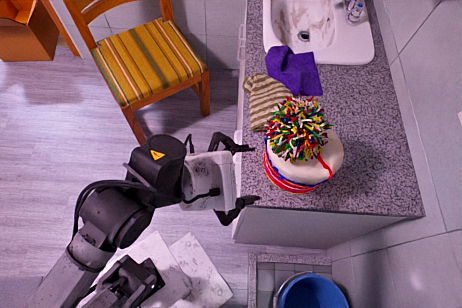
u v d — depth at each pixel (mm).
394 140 957
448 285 764
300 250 1607
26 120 1892
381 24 1175
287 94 959
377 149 940
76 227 395
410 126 949
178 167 416
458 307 738
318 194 865
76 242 367
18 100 1956
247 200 556
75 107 1950
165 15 1646
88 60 2128
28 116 1906
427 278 834
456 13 796
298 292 1467
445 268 773
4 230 1592
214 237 1617
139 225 390
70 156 1795
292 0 1365
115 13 1768
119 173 1759
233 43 1929
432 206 829
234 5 1677
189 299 1470
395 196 872
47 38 2054
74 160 1785
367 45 1117
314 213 950
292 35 1310
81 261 366
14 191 1687
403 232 951
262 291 1466
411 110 950
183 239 1595
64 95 1988
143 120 1927
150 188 376
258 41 1126
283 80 1006
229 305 1477
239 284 1520
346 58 1084
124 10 1746
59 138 1845
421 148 890
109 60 1512
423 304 847
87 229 370
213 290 1492
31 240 1574
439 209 802
